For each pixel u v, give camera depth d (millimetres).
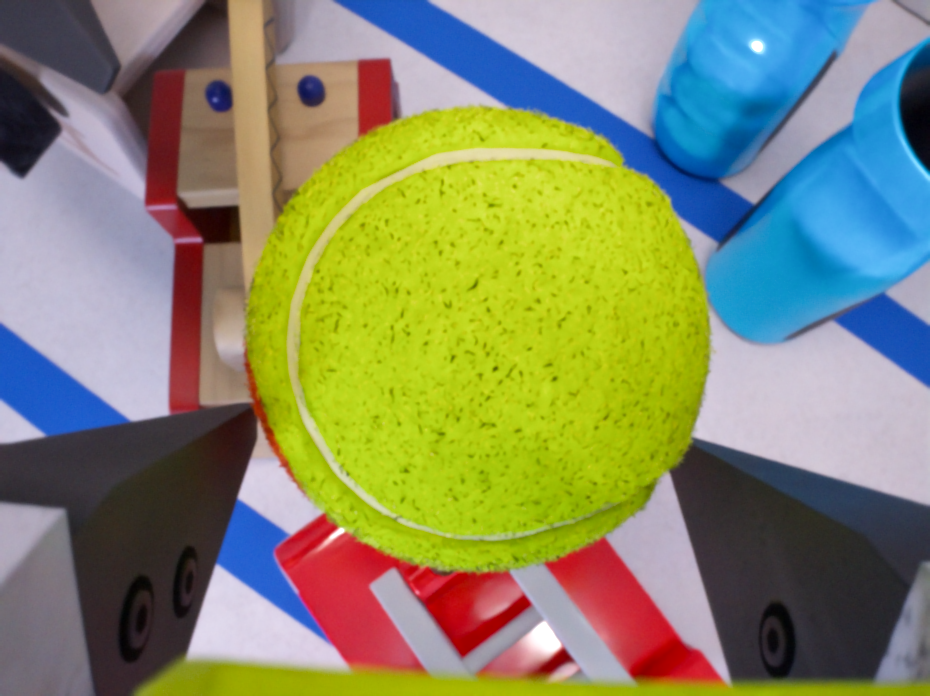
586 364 79
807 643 72
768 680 79
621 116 452
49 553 50
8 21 121
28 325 417
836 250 302
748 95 339
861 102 255
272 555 393
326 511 95
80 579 55
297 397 88
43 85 299
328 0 465
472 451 79
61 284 422
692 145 392
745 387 418
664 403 86
